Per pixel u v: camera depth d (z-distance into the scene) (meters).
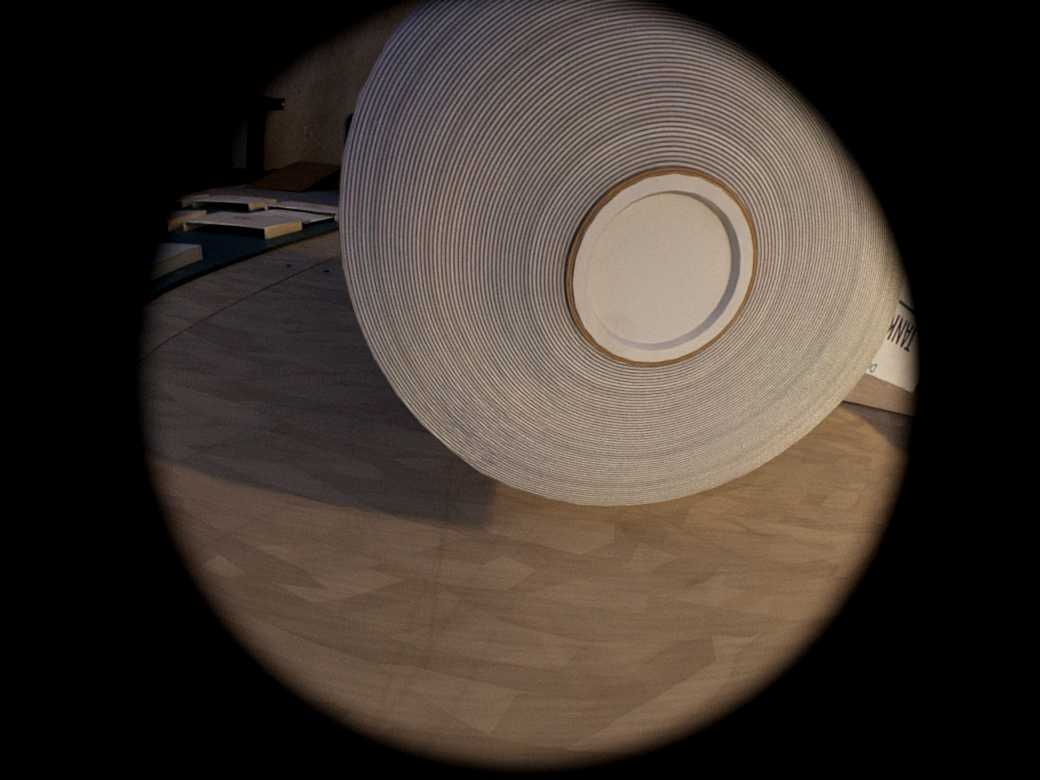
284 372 0.225
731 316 0.107
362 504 0.152
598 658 0.115
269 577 0.114
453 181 0.088
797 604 0.143
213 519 0.125
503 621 0.121
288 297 0.333
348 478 0.163
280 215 0.636
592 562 0.150
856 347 0.113
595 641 0.120
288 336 0.267
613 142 0.085
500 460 0.133
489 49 0.073
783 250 0.098
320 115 1.338
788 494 0.216
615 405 0.124
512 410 0.123
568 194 0.091
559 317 0.108
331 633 0.104
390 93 0.076
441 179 0.087
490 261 0.099
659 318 0.110
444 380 0.116
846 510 0.210
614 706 0.101
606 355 0.113
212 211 0.639
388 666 0.100
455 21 0.069
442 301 0.103
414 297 0.102
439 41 0.071
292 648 0.096
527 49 0.073
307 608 0.109
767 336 0.112
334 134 1.382
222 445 0.160
